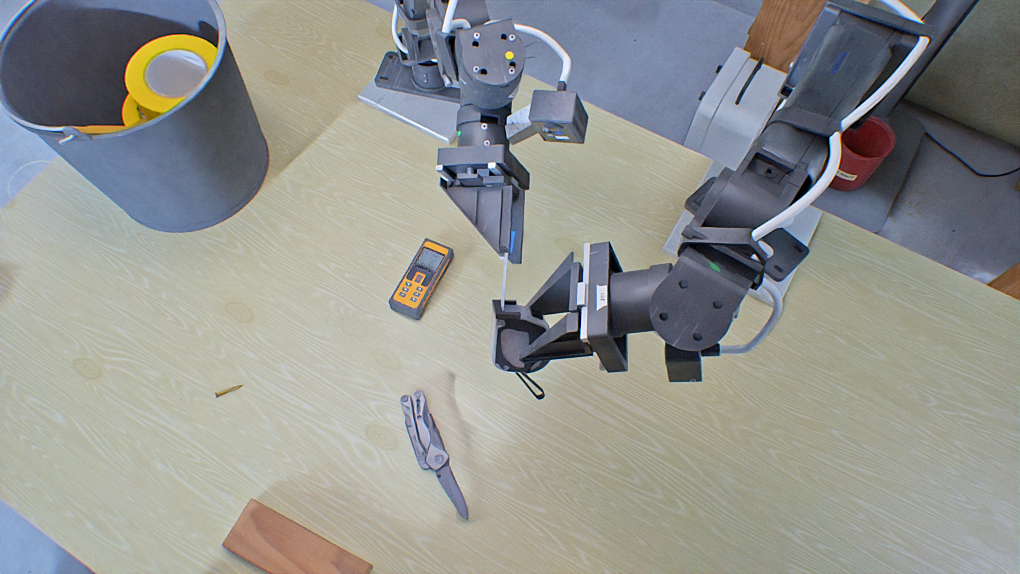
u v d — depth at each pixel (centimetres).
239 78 98.7
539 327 67.7
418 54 107.0
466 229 108.8
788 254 103.8
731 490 91.5
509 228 69.6
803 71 70.2
